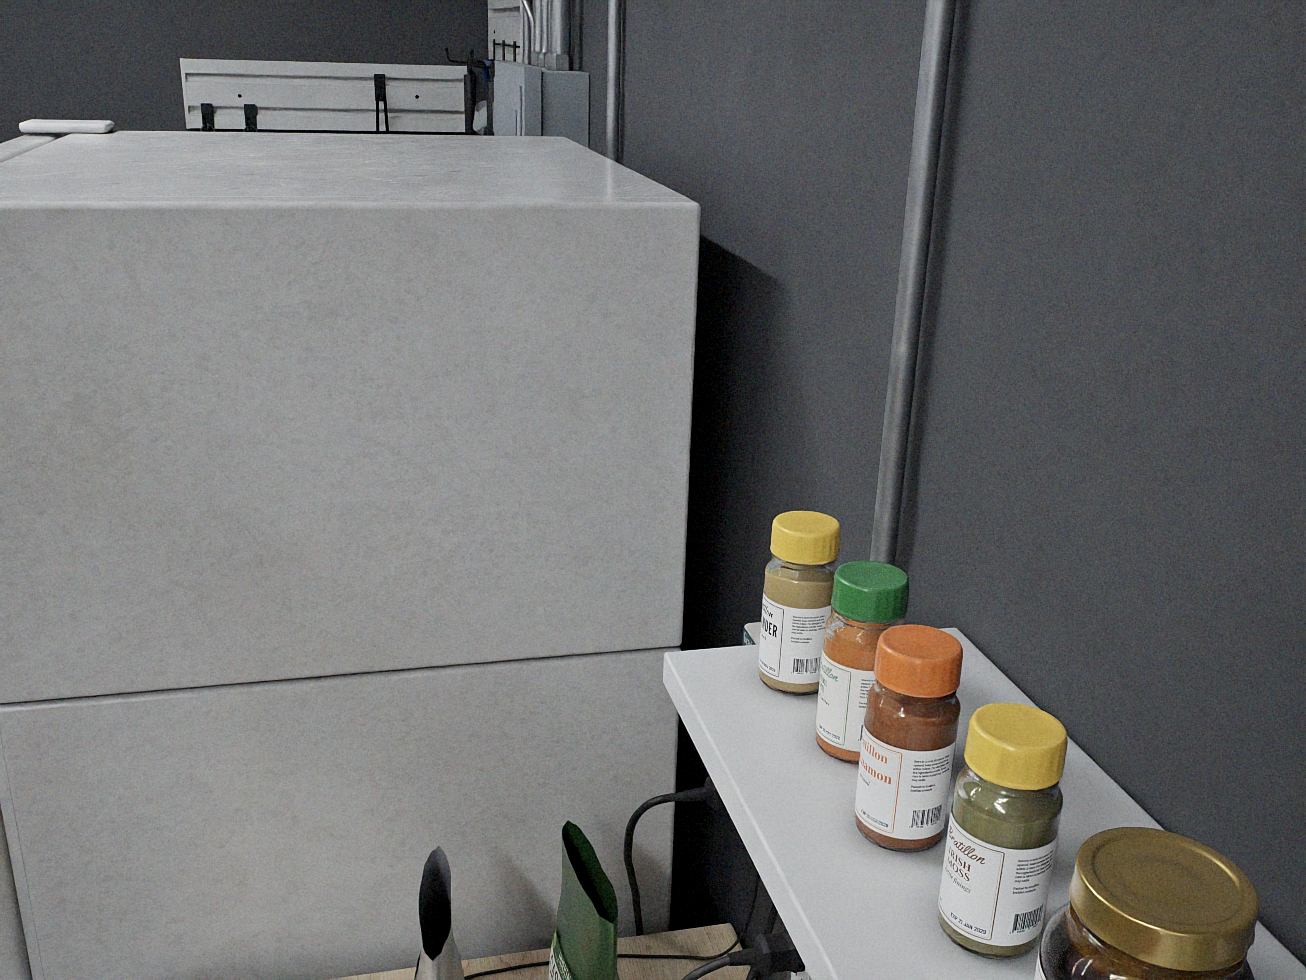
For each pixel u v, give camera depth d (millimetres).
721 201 1272
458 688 1201
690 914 1568
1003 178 727
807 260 1044
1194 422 573
